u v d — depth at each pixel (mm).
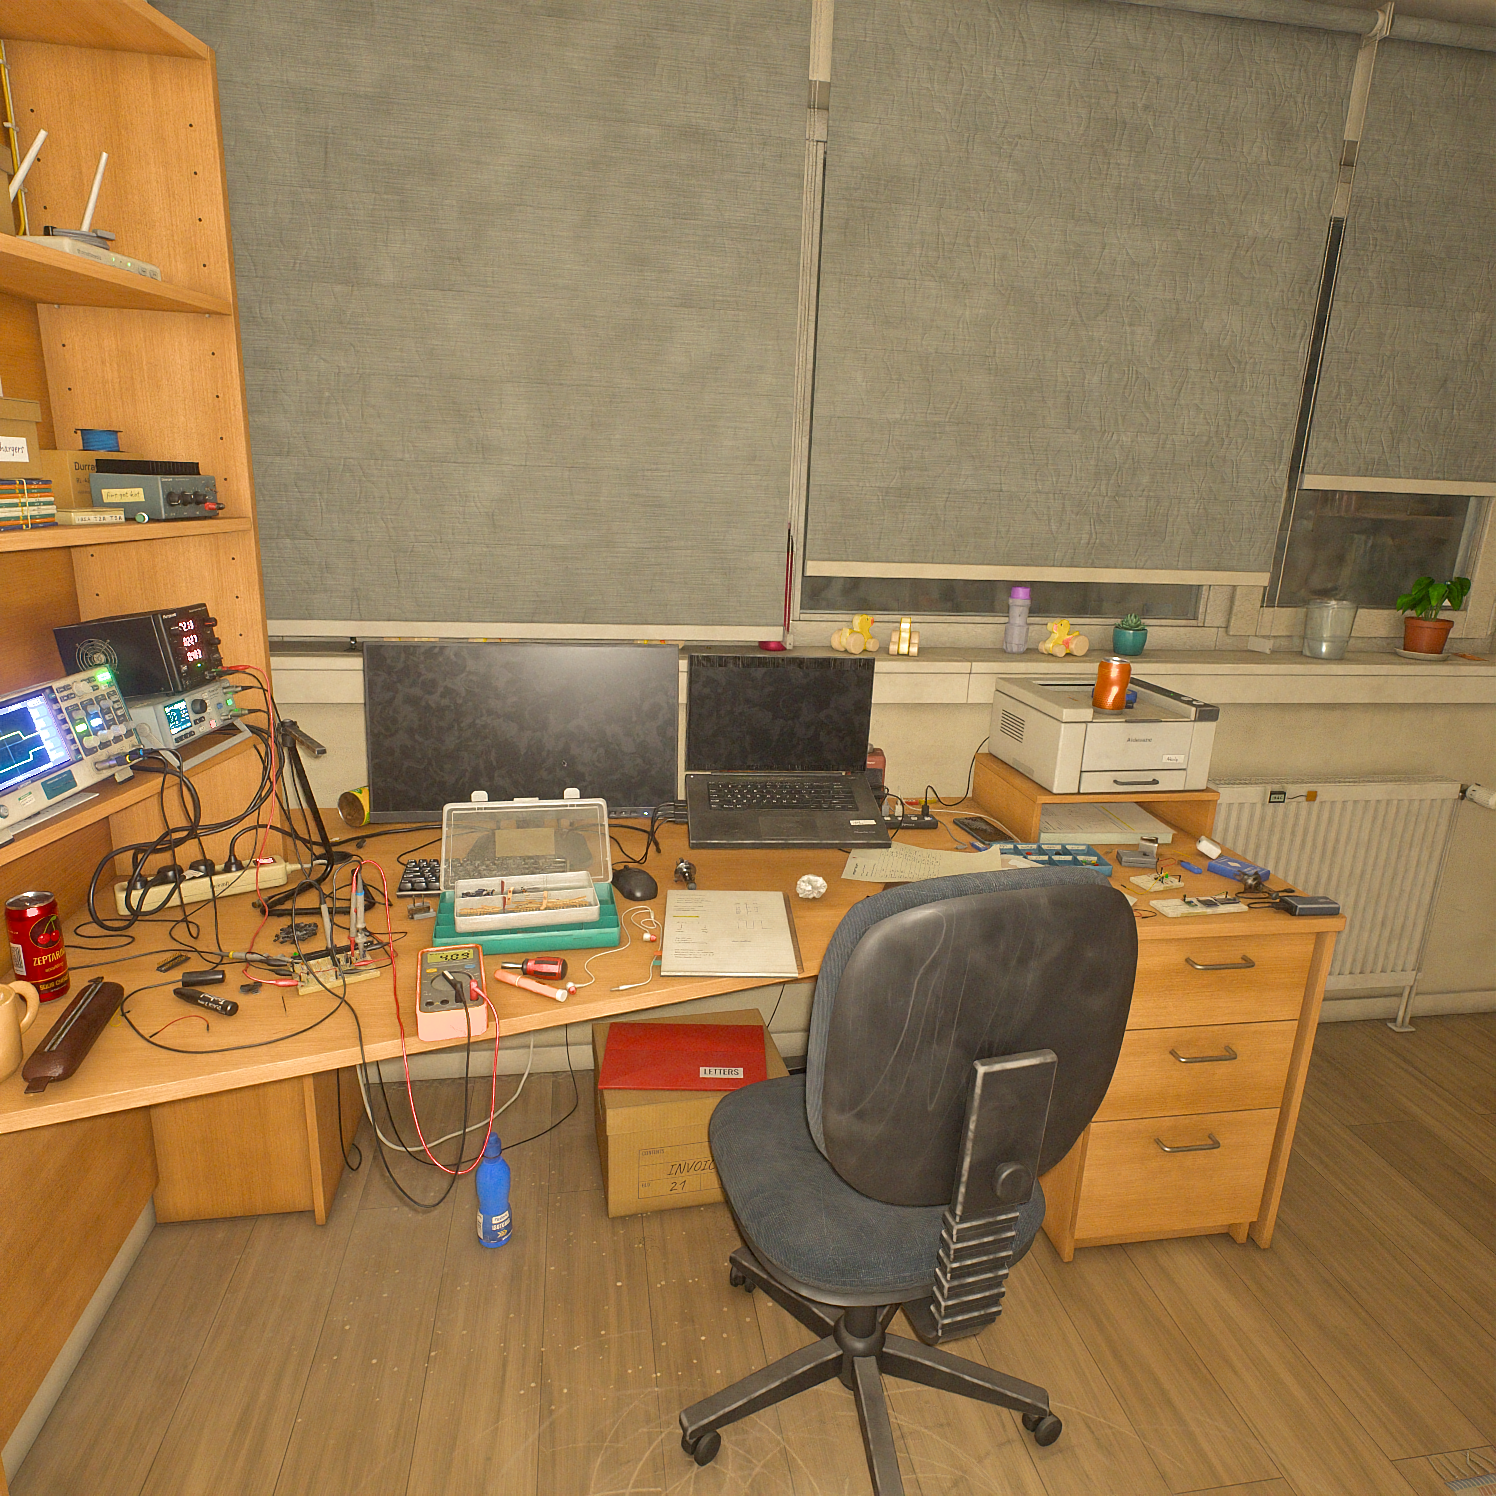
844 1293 1305
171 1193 1917
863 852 1966
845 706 1903
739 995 2517
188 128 1467
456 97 1867
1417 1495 1501
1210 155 2130
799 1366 1534
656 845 1868
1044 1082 1119
